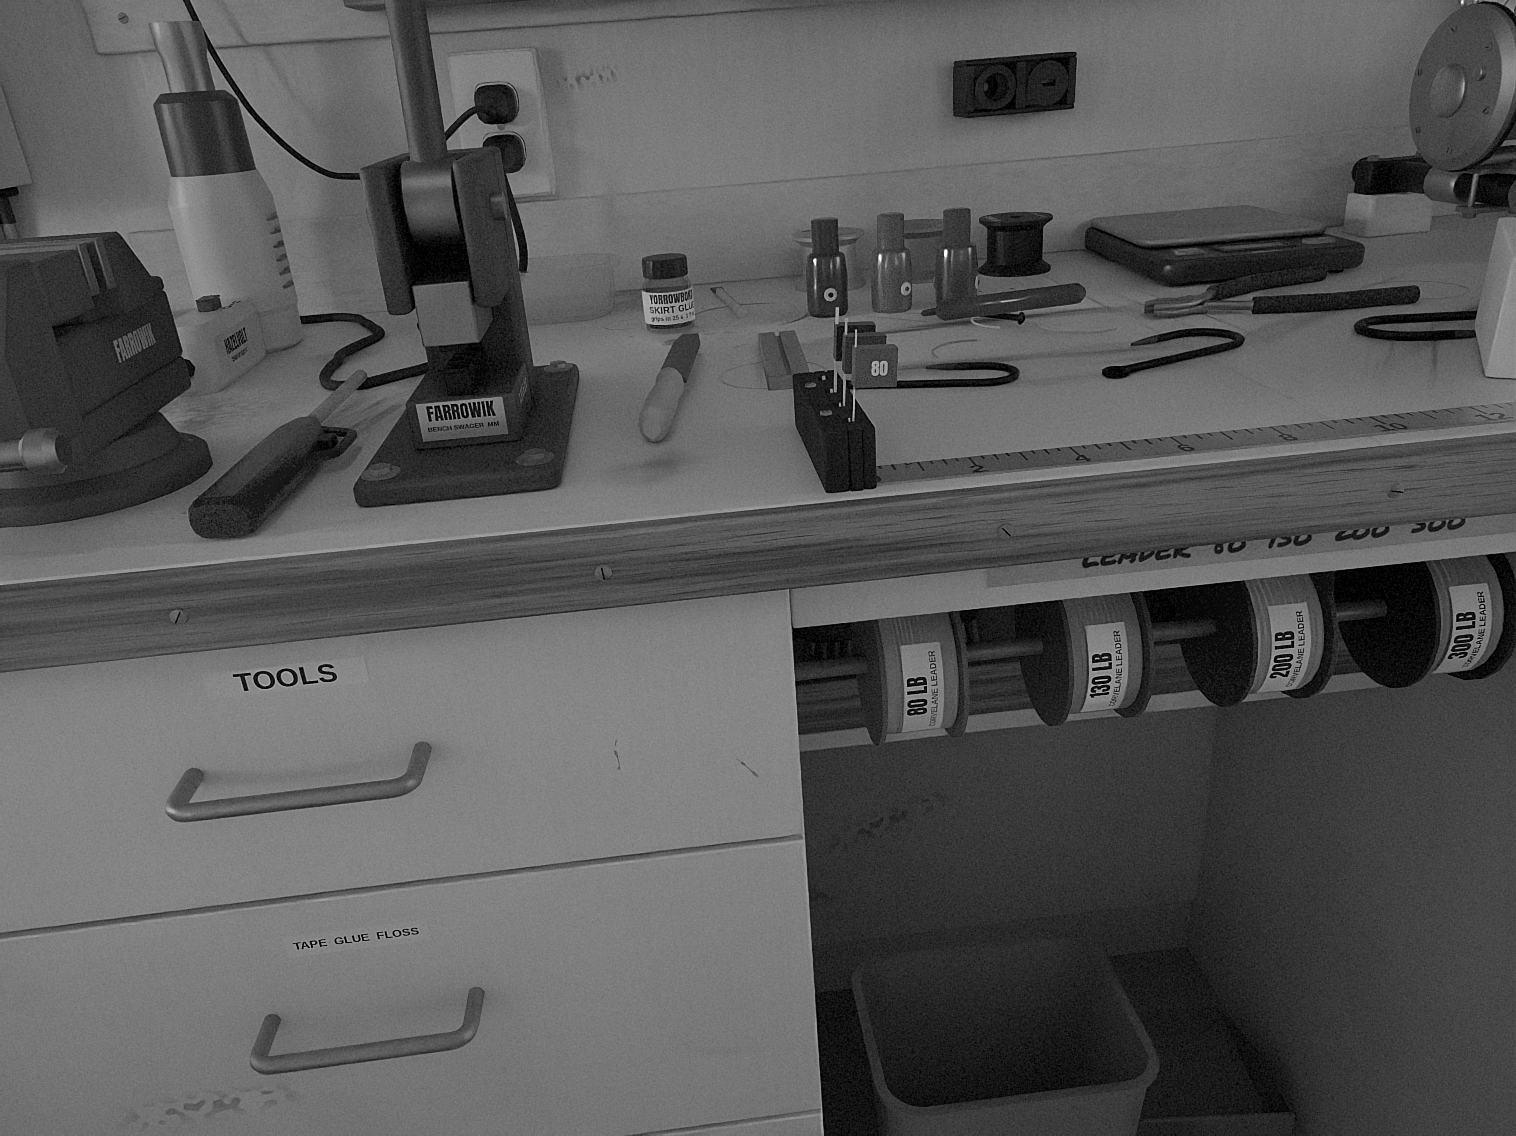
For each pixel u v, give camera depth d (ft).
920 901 4.484
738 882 2.003
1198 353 2.256
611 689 1.822
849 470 1.701
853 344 1.747
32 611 1.592
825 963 4.624
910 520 1.668
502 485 1.797
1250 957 4.206
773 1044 2.165
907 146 3.378
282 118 3.186
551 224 3.320
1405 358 2.155
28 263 1.599
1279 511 1.722
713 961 2.069
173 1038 2.016
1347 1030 3.604
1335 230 3.489
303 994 2.006
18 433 1.554
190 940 1.936
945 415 2.034
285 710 1.780
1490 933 2.891
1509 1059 2.876
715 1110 2.219
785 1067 2.192
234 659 1.737
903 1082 3.657
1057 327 2.593
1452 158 2.850
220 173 2.758
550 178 3.214
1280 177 3.476
